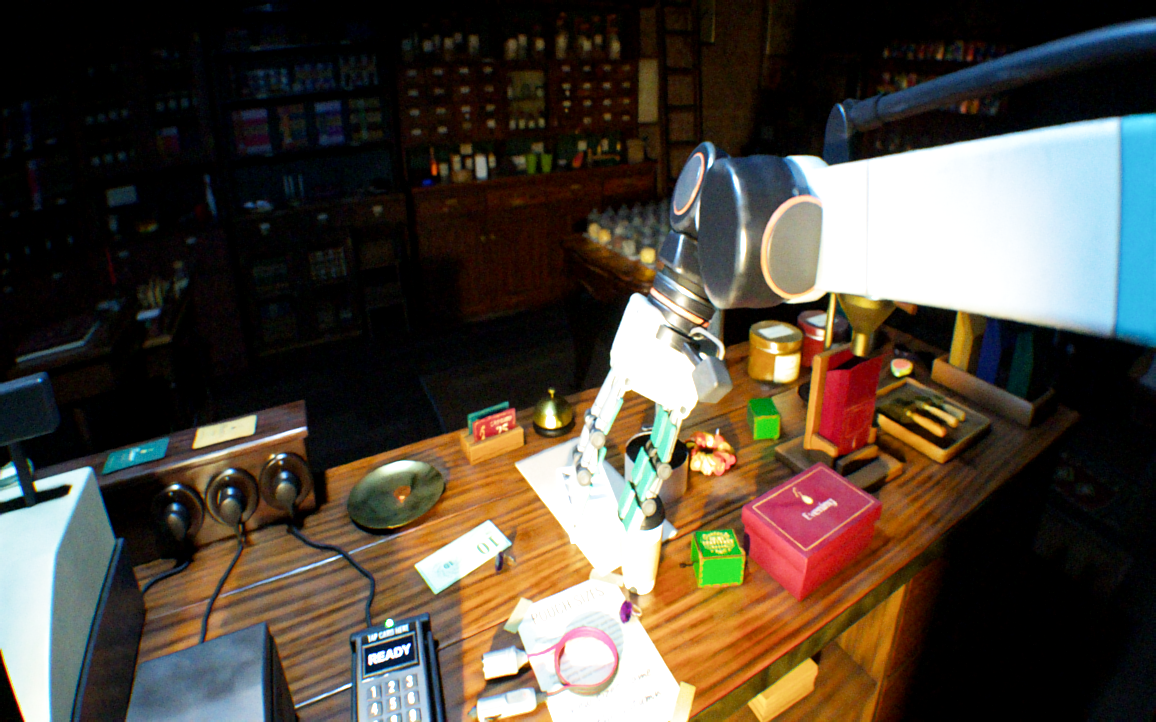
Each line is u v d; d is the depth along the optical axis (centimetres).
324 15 373.1
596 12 470.2
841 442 93.0
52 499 56.2
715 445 101.8
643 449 57.6
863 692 91.1
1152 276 15.9
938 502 89.2
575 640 69.3
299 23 366.7
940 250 26.5
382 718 55.5
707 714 61.7
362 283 415.8
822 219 36.9
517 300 448.6
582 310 463.0
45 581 47.0
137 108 311.5
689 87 538.9
